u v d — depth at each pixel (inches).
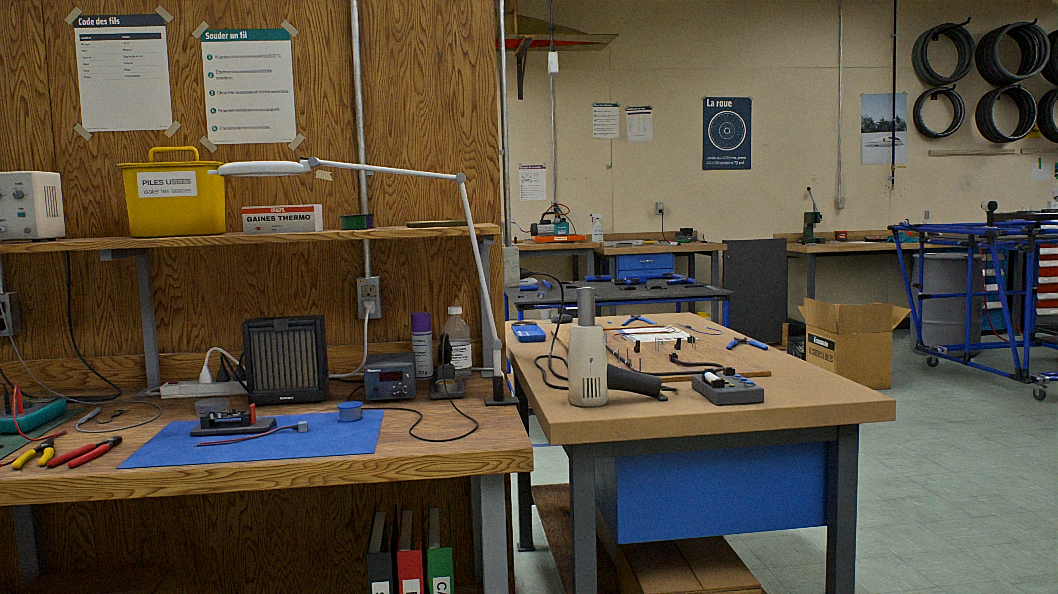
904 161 266.73
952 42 264.25
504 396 70.28
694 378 66.87
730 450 64.79
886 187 267.34
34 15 74.38
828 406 61.18
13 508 75.44
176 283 78.85
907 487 127.48
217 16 76.41
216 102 77.29
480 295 79.96
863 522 114.62
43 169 76.09
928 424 161.36
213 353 79.01
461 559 85.76
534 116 250.45
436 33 79.08
